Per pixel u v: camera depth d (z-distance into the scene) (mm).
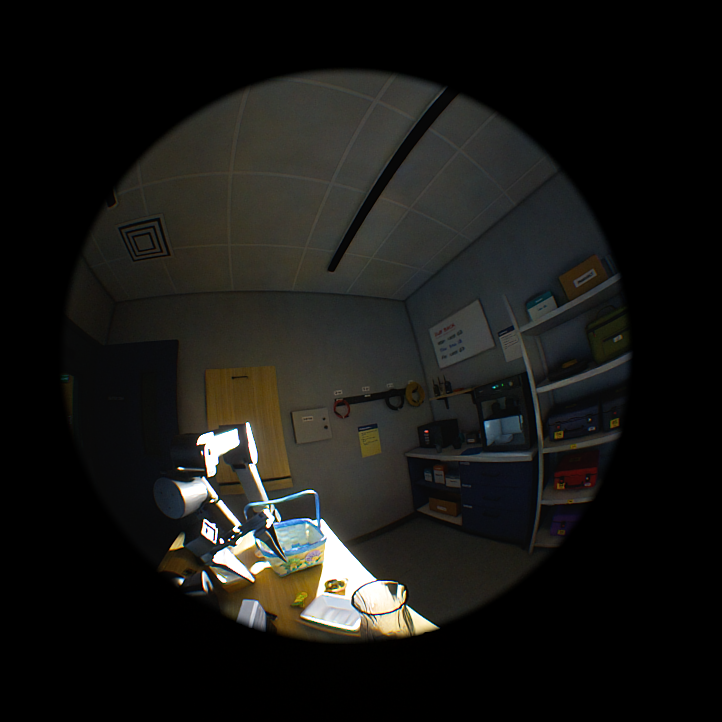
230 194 854
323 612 173
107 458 720
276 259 1540
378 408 2002
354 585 274
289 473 1431
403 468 1895
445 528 1354
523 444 924
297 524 481
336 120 557
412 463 1915
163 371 1205
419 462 1949
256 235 1242
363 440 1839
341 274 1916
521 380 999
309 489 1512
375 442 1876
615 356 383
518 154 560
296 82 295
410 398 2128
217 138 476
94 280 751
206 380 1409
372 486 1719
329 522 1459
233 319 1712
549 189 678
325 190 1011
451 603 448
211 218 966
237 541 211
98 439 720
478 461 1161
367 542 1450
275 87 298
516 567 475
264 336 1786
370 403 1986
